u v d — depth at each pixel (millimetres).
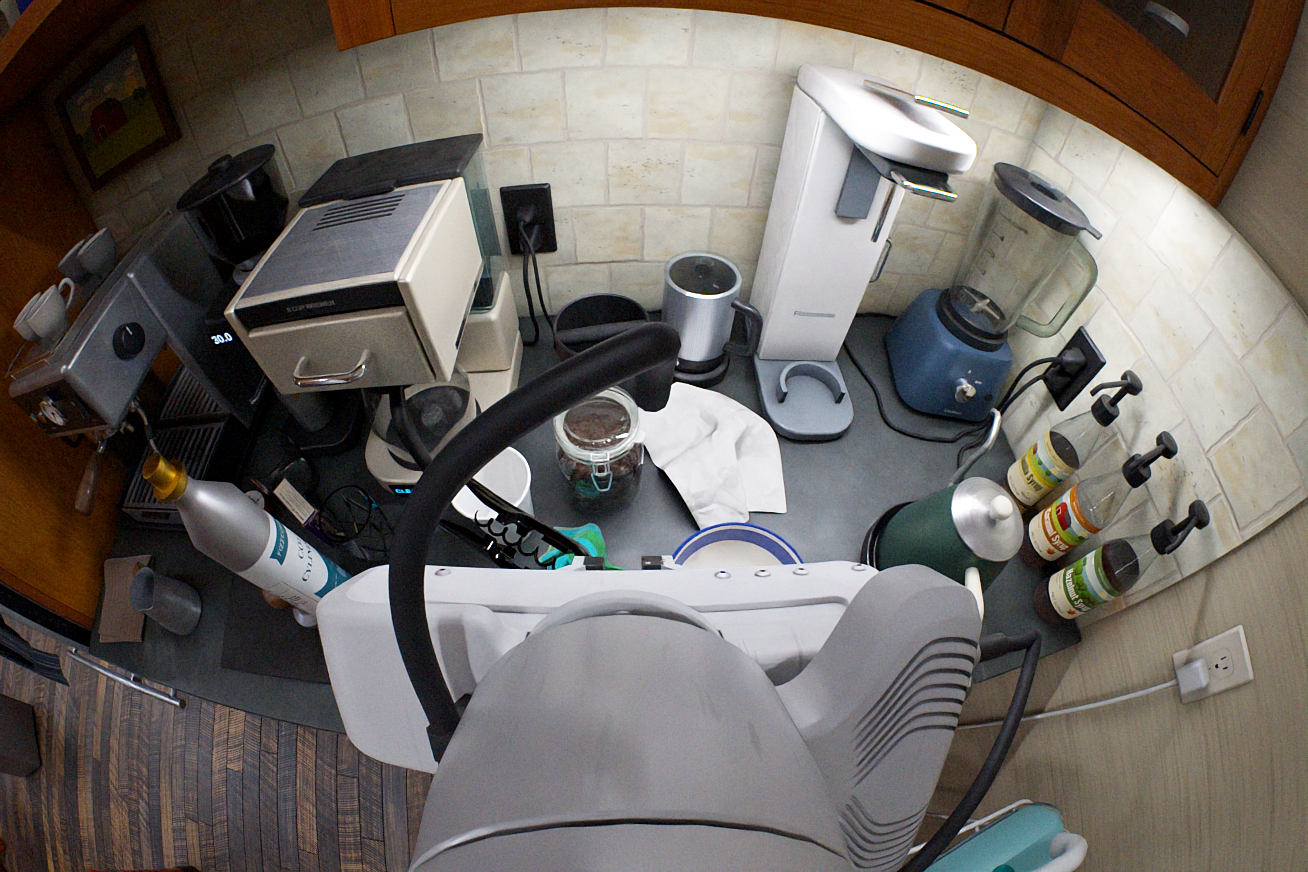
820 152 426
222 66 303
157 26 203
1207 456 299
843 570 172
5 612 197
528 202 585
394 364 367
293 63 345
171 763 855
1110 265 418
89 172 293
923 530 459
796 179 485
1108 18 136
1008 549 398
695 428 632
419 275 319
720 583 164
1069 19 150
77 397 258
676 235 662
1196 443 315
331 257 319
